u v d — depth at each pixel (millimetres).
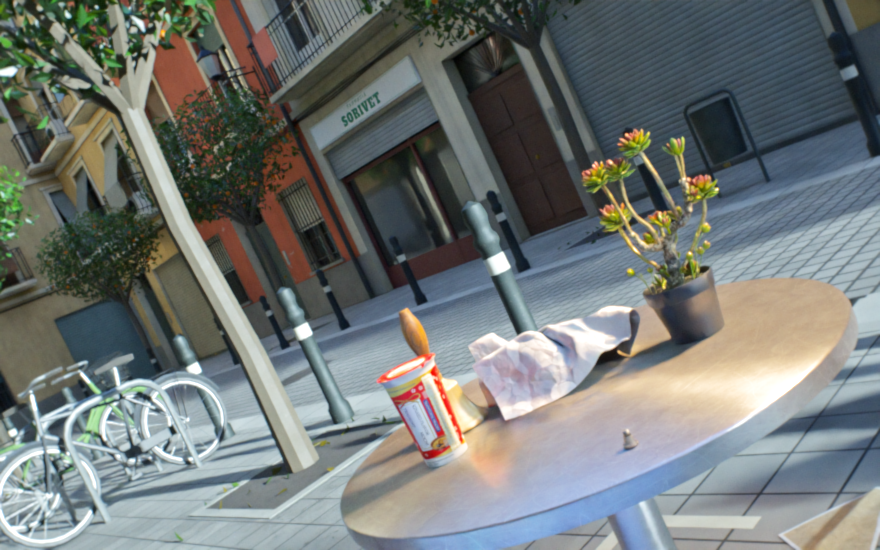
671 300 862
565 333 911
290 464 4340
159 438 5848
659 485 614
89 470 5532
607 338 915
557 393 893
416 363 861
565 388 890
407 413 846
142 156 4214
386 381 838
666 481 614
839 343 697
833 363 682
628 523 897
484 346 985
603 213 911
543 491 662
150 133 4247
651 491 614
